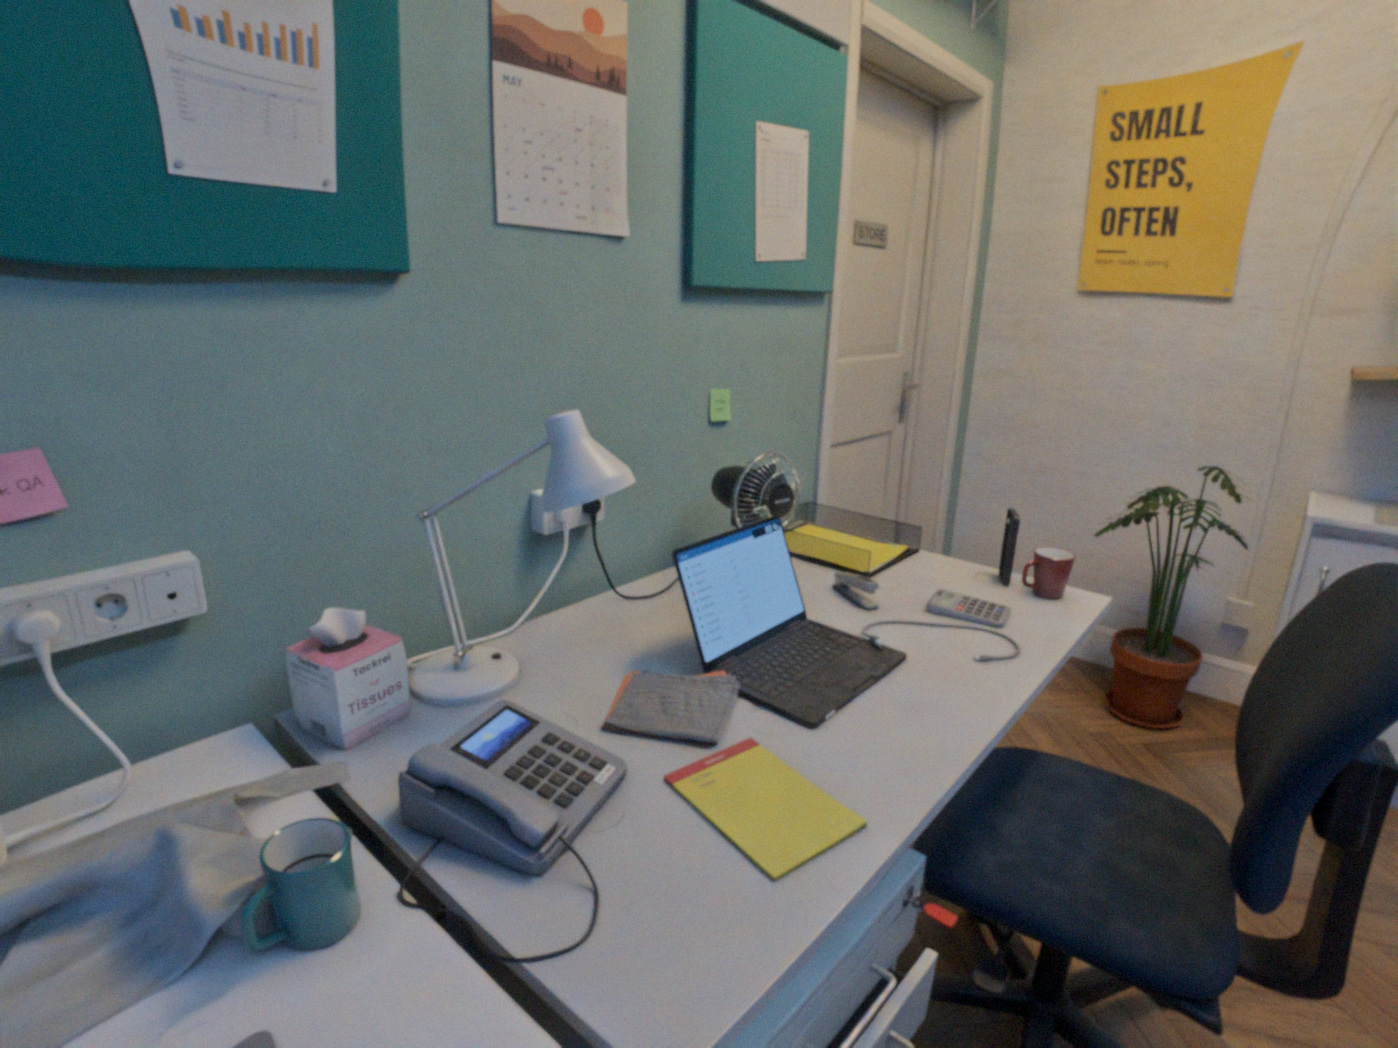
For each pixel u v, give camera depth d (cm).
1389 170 206.2
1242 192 222.6
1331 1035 142.4
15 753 87.7
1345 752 78.8
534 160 125.4
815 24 171.8
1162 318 246.4
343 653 99.1
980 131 255.4
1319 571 199.8
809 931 71.4
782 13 163.2
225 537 100.9
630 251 146.2
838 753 100.2
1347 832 92.3
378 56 100.3
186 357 92.8
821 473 217.0
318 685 97.4
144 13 81.5
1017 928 105.0
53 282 81.4
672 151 149.5
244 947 66.8
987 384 291.0
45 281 81.0
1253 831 85.0
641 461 160.1
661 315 156.1
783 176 173.7
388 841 83.7
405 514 120.9
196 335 93.2
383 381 113.8
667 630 135.9
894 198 252.2
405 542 121.8
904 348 278.9
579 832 84.4
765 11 161.9
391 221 107.1
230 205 90.7
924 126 257.5
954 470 299.3
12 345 80.1
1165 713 235.3
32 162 77.4
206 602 100.4
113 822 82.4
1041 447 282.0
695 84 147.2
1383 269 208.6
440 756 83.6
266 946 63.8
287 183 95.2
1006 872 110.3
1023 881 108.3
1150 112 234.3
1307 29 212.0
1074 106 250.6
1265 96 216.0
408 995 62.8
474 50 113.6
